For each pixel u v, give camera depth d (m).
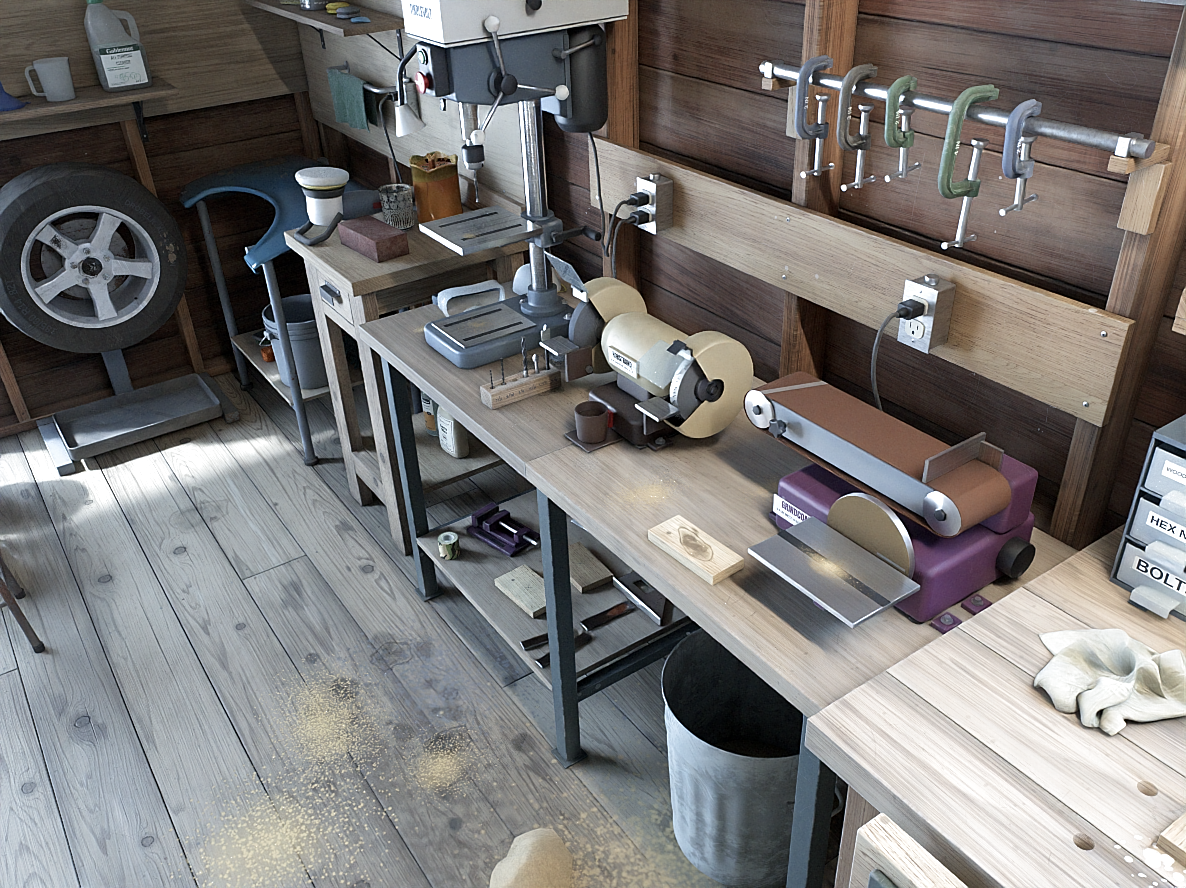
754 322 2.158
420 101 2.920
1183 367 1.418
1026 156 1.336
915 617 1.414
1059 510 1.561
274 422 3.599
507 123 2.547
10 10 3.057
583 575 2.444
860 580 1.369
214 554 2.948
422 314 2.389
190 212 3.691
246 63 3.490
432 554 2.568
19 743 2.364
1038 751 1.103
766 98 1.913
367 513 3.094
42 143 3.337
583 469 1.794
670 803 2.147
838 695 1.316
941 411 1.807
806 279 1.827
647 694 2.414
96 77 3.255
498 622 2.341
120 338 3.349
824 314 1.955
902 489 1.409
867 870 1.036
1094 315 1.385
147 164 3.459
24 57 3.125
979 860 0.993
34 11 3.091
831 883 1.976
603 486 1.746
